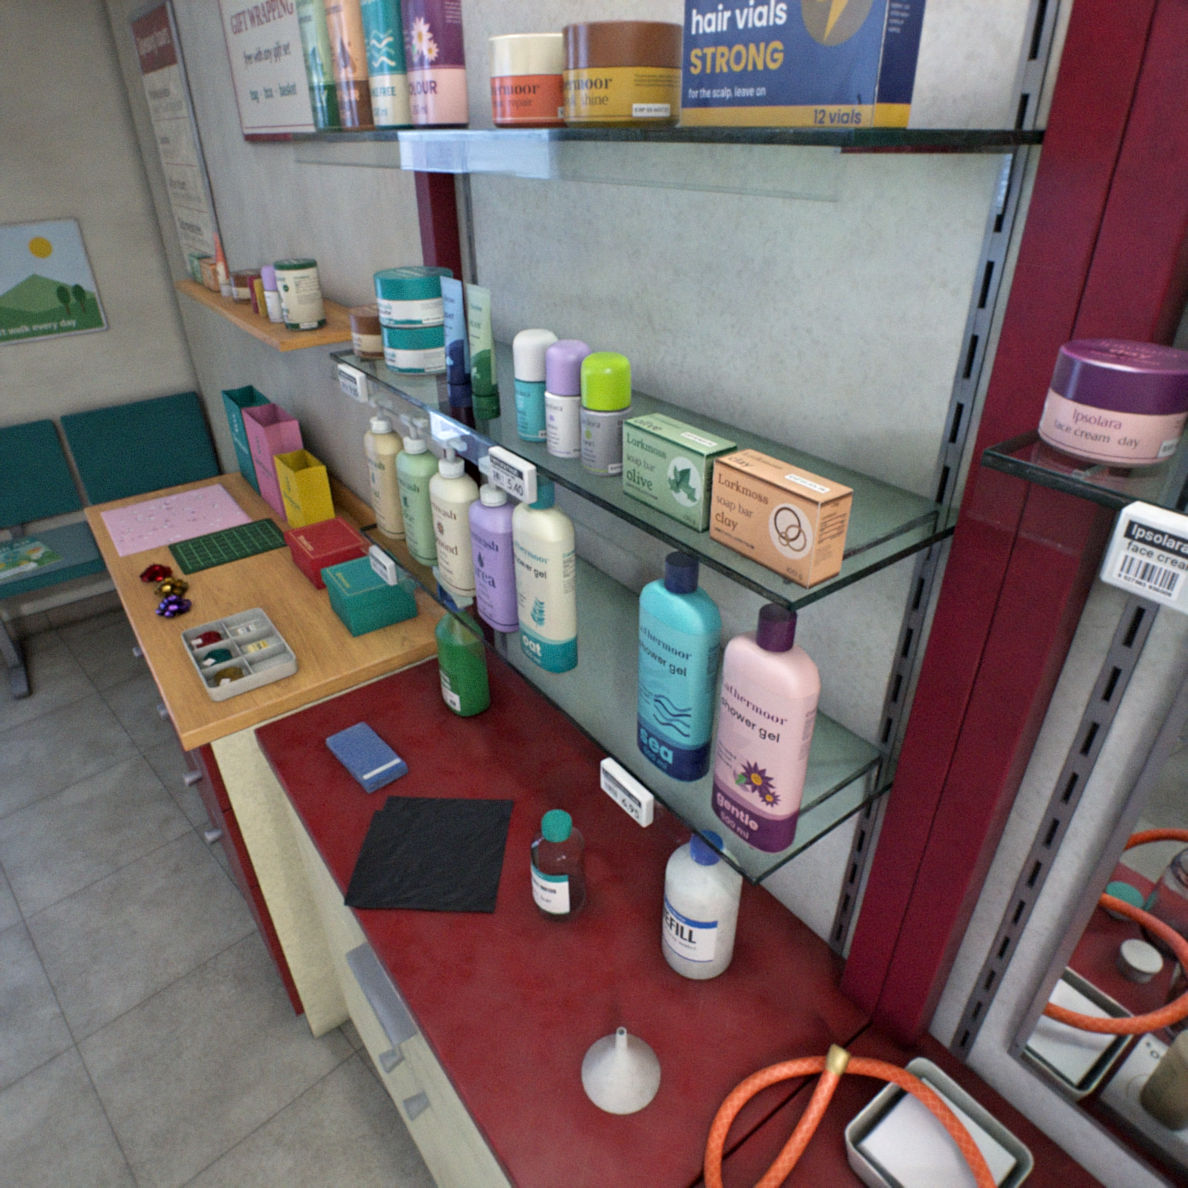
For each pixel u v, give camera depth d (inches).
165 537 73.34
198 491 82.50
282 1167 59.43
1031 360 19.67
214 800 57.44
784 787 24.06
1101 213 17.41
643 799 27.91
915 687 27.78
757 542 21.03
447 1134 42.41
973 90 20.05
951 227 21.69
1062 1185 27.63
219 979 73.09
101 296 111.56
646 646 27.12
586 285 35.63
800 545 19.81
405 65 29.14
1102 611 21.65
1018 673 22.70
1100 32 16.25
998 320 21.47
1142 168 16.47
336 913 50.14
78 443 115.06
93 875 83.38
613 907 38.36
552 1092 30.91
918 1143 27.71
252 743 52.72
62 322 109.72
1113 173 17.00
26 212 102.52
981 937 28.81
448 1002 34.20
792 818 25.04
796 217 25.64
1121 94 16.32
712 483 22.29
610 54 20.27
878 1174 26.67
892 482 25.92
